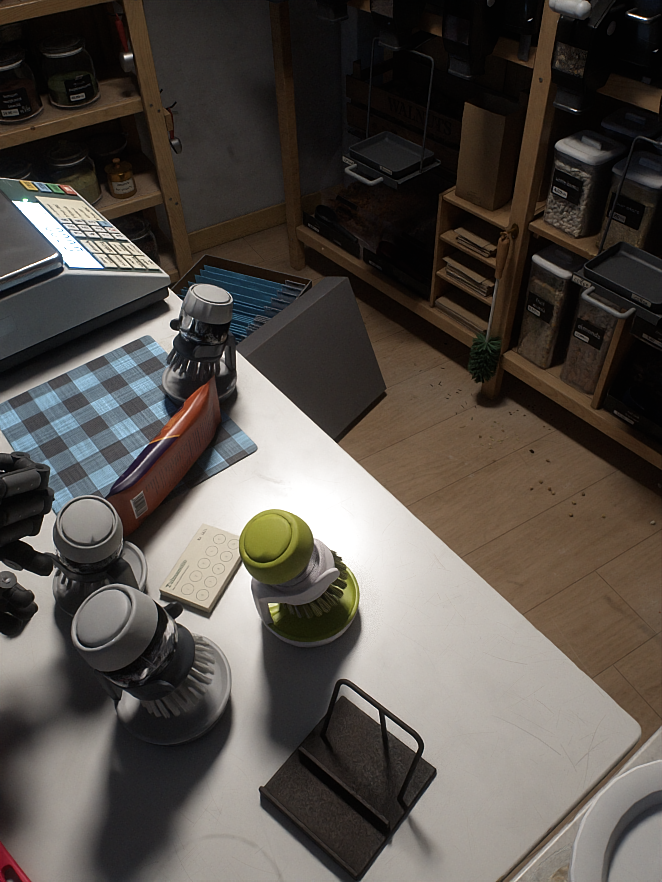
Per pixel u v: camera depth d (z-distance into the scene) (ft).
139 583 2.258
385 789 1.896
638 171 4.657
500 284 5.859
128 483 2.322
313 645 2.141
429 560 2.380
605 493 5.963
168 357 2.786
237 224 8.494
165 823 1.865
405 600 2.284
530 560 5.554
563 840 1.813
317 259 8.301
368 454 6.313
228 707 2.068
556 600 5.319
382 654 2.164
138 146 7.128
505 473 6.132
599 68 4.019
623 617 5.211
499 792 1.895
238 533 2.471
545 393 6.121
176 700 1.869
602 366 5.736
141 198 6.560
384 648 2.177
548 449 6.298
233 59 7.259
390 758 1.949
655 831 1.003
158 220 7.978
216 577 2.322
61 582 2.178
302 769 1.936
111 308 3.117
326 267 8.191
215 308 2.605
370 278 7.185
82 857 1.814
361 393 6.475
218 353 2.731
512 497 5.961
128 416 2.849
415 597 2.290
